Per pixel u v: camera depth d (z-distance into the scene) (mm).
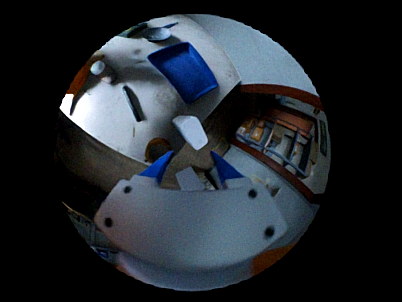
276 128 752
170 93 195
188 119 145
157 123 231
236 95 1095
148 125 220
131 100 144
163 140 243
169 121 247
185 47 90
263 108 1481
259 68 109
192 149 1307
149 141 242
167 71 142
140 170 1040
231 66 187
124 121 170
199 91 225
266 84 156
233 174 64
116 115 145
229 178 60
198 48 104
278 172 618
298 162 410
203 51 118
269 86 150
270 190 717
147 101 178
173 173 1394
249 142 1224
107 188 803
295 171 430
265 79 139
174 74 157
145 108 187
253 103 1441
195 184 1118
